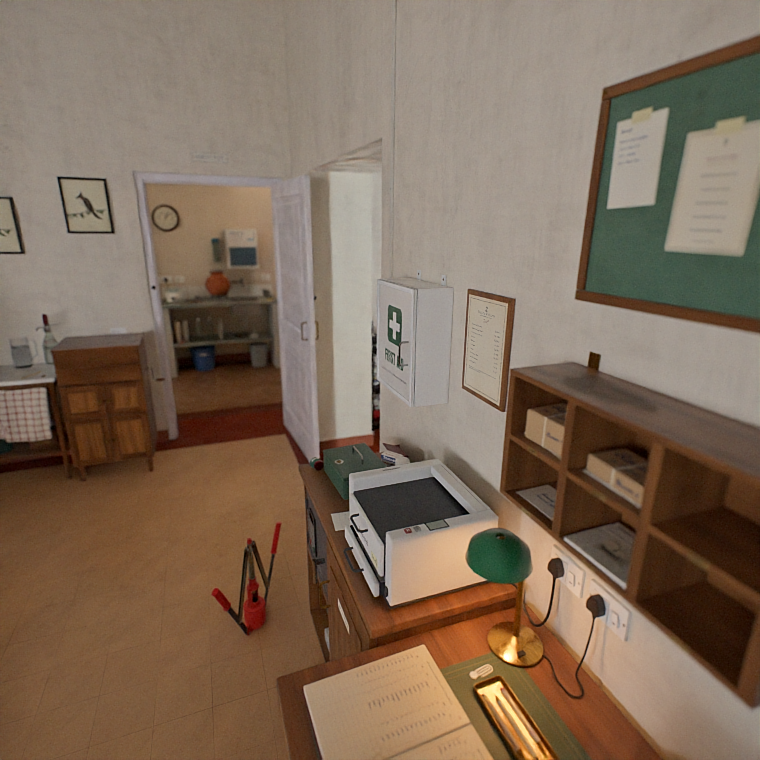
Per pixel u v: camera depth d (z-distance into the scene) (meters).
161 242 5.872
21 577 2.551
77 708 1.871
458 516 1.297
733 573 0.649
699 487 0.768
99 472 3.609
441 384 1.673
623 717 1.045
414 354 1.606
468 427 1.589
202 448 3.995
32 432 3.268
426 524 1.257
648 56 0.868
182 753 1.712
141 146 3.486
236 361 6.540
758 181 0.706
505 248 1.307
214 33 3.450
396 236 1.997
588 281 1.022
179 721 1.819
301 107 3.322
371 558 1.326
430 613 1.258
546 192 1.139
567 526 0.956
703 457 0.658
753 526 0.750
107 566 2.626
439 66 1.545
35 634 2.202
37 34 3.142
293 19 3.285
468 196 1.455
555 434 0.967
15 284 3.462
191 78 3.476
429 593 1.288
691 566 0.820
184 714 1.844
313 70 2.943
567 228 1.086
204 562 2.654
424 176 1.711
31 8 3.101
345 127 2.480
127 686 1.955
